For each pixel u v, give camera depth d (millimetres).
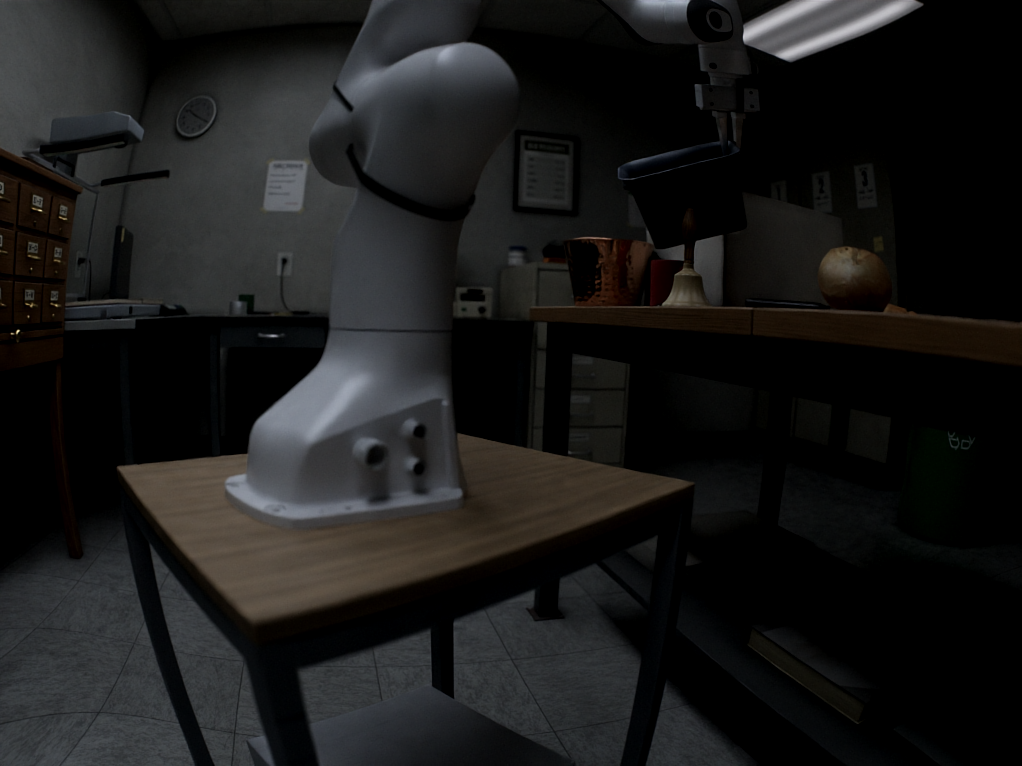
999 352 343
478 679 1251
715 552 1330
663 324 913
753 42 2937
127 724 807
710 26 805
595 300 1370
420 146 467
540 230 3441
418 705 752
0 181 970
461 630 1484
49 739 747
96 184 2063
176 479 527
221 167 2956
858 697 661
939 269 2770
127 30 2185
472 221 3343
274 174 3041
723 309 760
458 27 530
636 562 1402
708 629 1049
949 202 3048
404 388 513
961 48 2285
